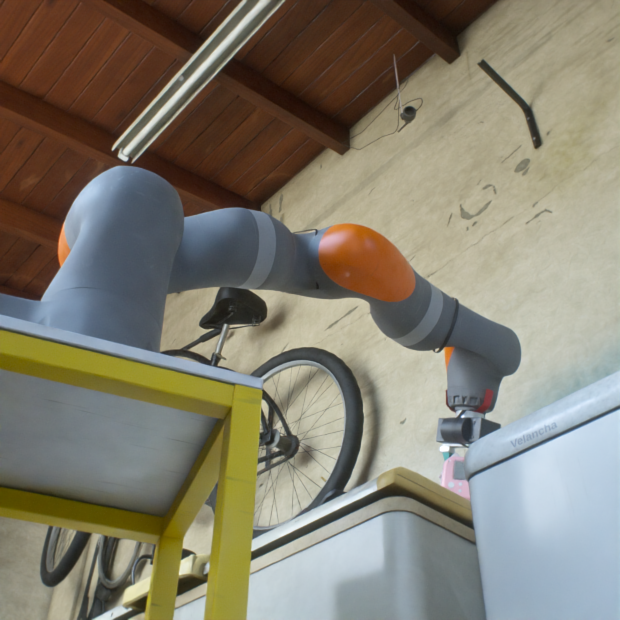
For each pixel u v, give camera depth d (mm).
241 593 714
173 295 4128
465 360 1579
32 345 800
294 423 2438
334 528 1113
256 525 2579
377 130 3263
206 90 3168
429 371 2290
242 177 3625
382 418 2351
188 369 851
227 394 851
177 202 1155
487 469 994
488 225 2405
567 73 2468
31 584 3416
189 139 3378
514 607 867
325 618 1045
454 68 3022
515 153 2475
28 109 2999
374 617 980
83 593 3286
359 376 2539
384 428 2322
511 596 877
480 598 1066
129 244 1058
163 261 1090
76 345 819
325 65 3153
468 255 2410
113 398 890
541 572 862
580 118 2317
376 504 1070
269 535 1216
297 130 3429
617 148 2140
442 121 2903
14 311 983
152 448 969
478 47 2960
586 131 2269
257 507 2623
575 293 2005
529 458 949
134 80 3073
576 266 2047
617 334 1845
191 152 3443
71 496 1064
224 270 1260
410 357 2388
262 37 2998
